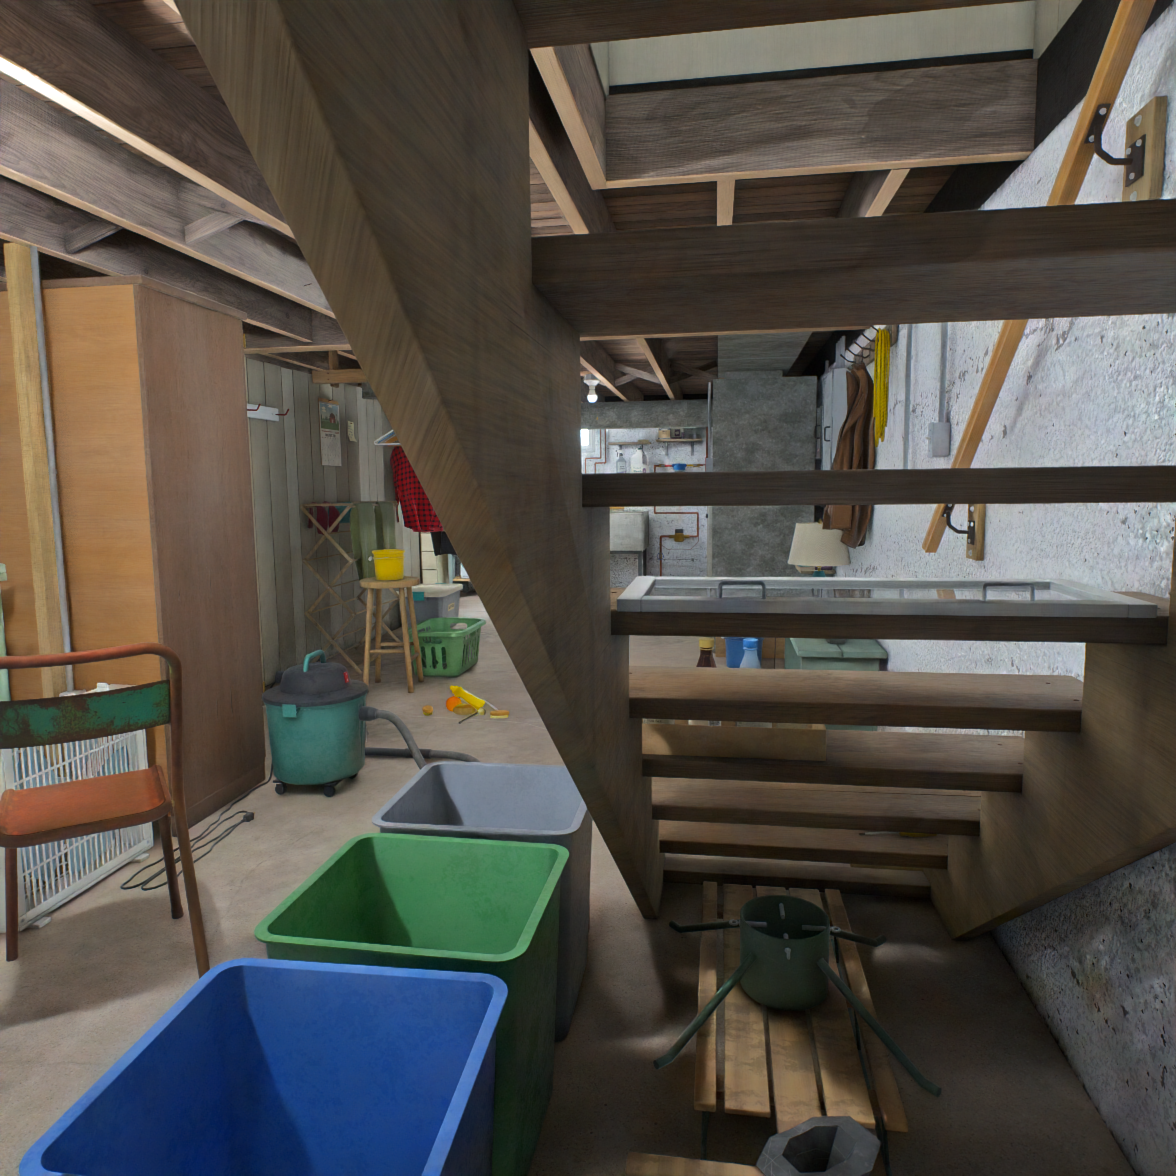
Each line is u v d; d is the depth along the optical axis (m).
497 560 0.603
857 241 0.635
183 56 1.759
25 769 2.161
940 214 0.624
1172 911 1.235
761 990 1.554
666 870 2.338
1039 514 1.753
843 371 4.208
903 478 0.872
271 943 1.220
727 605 1.130
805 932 1.669
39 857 2.201
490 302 0.550
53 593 2.547
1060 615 1.065
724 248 0.650
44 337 2.507
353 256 0.375
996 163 2.078
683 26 0.643
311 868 2.456
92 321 2.531
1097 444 1.495
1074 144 1.358
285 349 4.167
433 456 0.500
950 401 2.434
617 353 5.788
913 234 0.628
